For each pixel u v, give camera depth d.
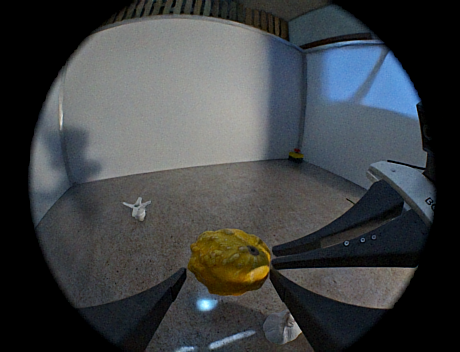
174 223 0.319
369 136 0.466
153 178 0.550
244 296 0.171
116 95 0.415
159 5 0.539
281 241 0.280
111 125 0.457
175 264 0.217
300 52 0.644
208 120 0.638
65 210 0.265
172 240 0.269
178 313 0.135
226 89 0.607
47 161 0.237
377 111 0.388
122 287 0.146
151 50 0.391
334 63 0.501
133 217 0.317
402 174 0.070
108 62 0.322
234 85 0.612
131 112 0.479
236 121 0.693
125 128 0.494
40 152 0.186
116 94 0.413
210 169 0.665
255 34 0.514
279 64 0.640
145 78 0.443
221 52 0.515
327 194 0.473
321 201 0.428
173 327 0.113
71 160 0.398
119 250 0.215
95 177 0.495
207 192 0.466
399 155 0.330
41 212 0.180
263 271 0.087
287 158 0.922
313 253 0.080
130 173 0.575
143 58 0.395
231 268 0.084
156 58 0.421
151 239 0.262
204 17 0.379
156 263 0.211
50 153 0.255
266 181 0.564
